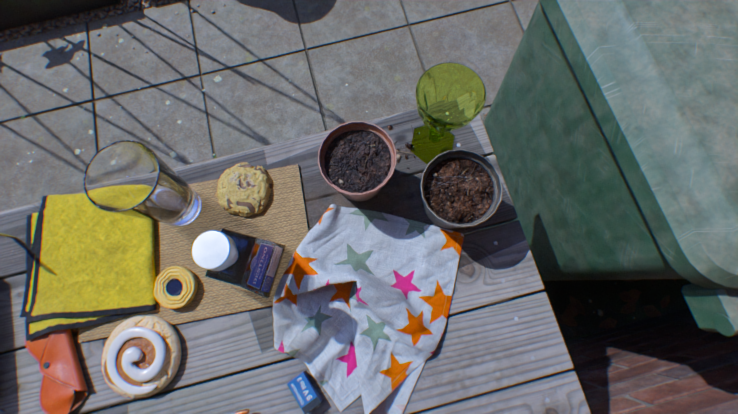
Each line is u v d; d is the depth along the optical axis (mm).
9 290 582
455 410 524
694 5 514
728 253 448
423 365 537
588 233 690
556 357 537
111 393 541
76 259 578
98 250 580
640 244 564
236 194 586
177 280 562
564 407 521
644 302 1357
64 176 1542
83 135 1585
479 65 1619
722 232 453
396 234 585
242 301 564
